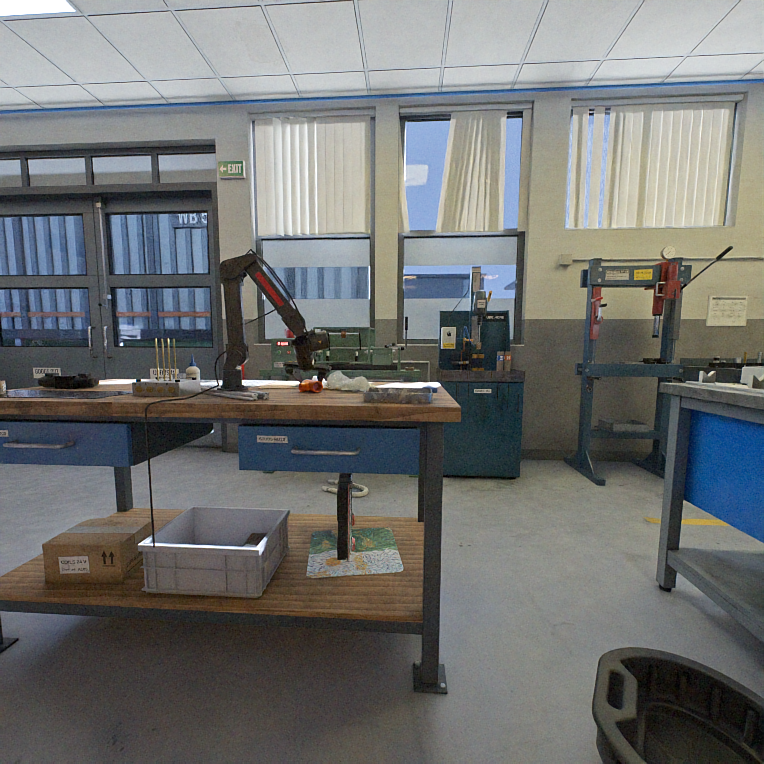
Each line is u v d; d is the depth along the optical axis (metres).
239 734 0.976
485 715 1.029
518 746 0.949
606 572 1.695
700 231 3.142
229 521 1.459
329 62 2.836
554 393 3.362
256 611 1.138
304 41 2.643
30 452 1.118
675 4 2.348
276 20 2.475
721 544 1.945
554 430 3.397
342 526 1.307
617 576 1.665
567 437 3.395
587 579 1.643
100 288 3.684
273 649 1.252
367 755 0.927
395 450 1.041
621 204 3.206
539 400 3.378
